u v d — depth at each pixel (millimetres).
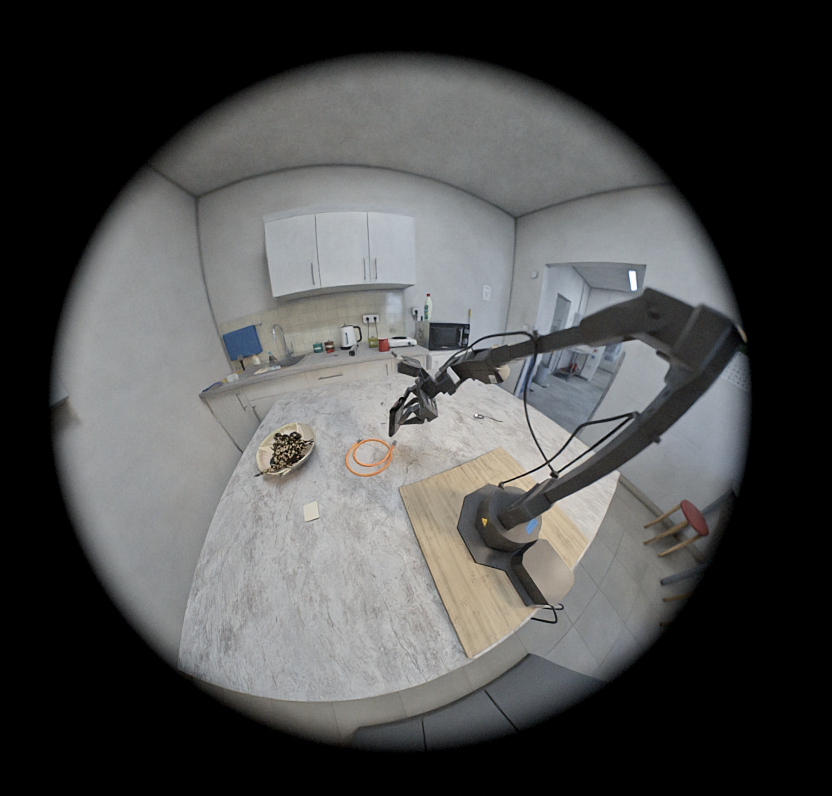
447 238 1158
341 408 724
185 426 574
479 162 436
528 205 759
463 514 289
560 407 1896
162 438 378
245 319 1006
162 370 406
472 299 1625
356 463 453
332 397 822
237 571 142
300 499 335
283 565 189
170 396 471
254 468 398
